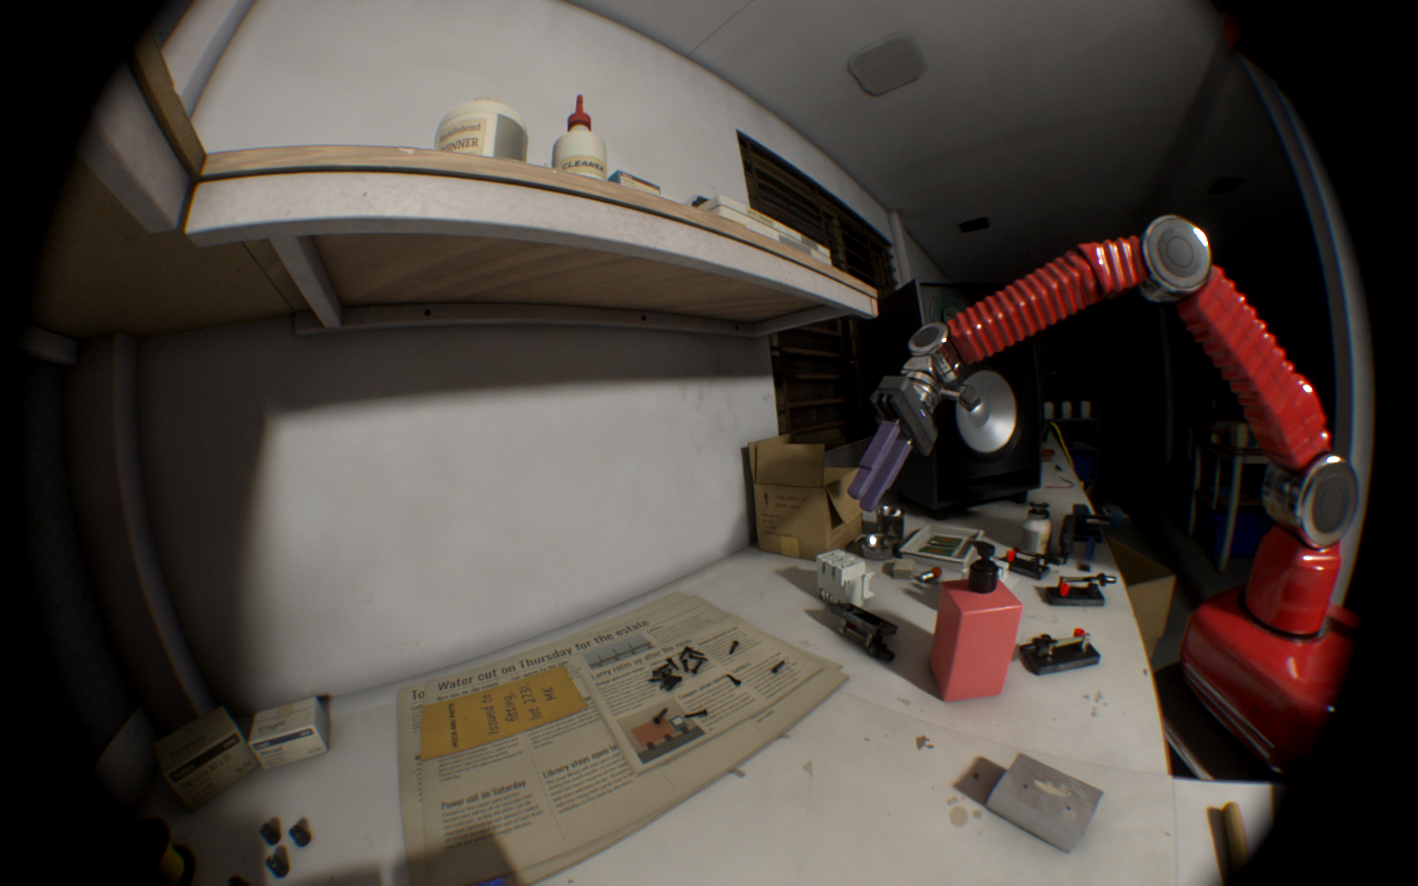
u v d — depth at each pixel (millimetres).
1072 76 519
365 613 391
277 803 136
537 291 504
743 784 271
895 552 724
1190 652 202
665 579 762
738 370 912
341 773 215
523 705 389
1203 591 795
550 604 594
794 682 406
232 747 144
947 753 246
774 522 845
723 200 515
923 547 734
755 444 888
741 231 418
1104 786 125
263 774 158
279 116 231
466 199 220
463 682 424
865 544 797
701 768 293
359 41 275
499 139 292
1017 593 470
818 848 189
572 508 629
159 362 178
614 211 308
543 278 460
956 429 836
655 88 727
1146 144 609
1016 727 239
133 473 144
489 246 339
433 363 473
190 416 222
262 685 258
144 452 166
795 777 270
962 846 148
